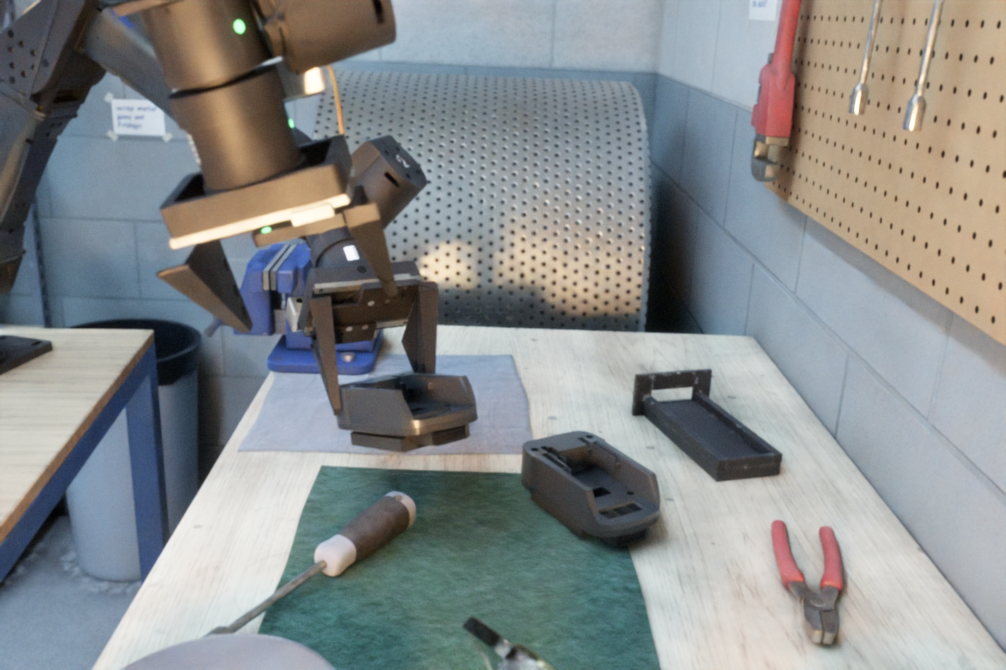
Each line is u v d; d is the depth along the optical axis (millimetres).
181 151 2359
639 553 835
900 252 879
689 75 1938
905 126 793
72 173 2372
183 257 2443
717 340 1390
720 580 800
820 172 1095
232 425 2591
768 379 1249
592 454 903
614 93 1745
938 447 845
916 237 847
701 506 919
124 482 2242
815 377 1158
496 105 1692
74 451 965
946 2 807
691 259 1862
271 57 599
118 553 2307
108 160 2363
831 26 1075
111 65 913
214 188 542
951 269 782
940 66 813
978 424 779
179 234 539
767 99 1163
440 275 1595
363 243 564
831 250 1119
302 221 537
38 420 978
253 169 532
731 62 1608
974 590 777
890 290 955
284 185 532
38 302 2471
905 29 884
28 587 2308
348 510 876
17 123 953
